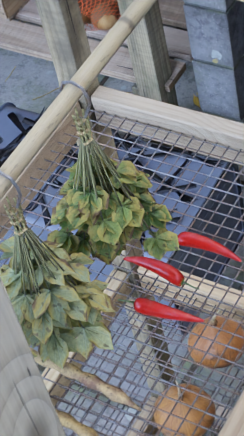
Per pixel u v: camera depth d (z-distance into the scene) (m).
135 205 0.989
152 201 1.020
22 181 1.185
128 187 1.017
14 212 0.876
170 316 1.038
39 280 0.927
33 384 0.451
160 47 2.429
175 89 2.808
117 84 2.857
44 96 2.875
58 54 1.201
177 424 1.274
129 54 2.579
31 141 0.872
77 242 1.021
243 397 0.962
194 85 2.805
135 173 0.993
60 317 0.929
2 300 0.413
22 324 0.936
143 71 2.462
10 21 2.734
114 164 1.000
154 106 1.211
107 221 0.983
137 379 2.279
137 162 2.314
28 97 2.883
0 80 2.945
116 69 2.554
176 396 1.277
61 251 0.950
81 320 0.925
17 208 0.877
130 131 1.214
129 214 0.981
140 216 0.989
